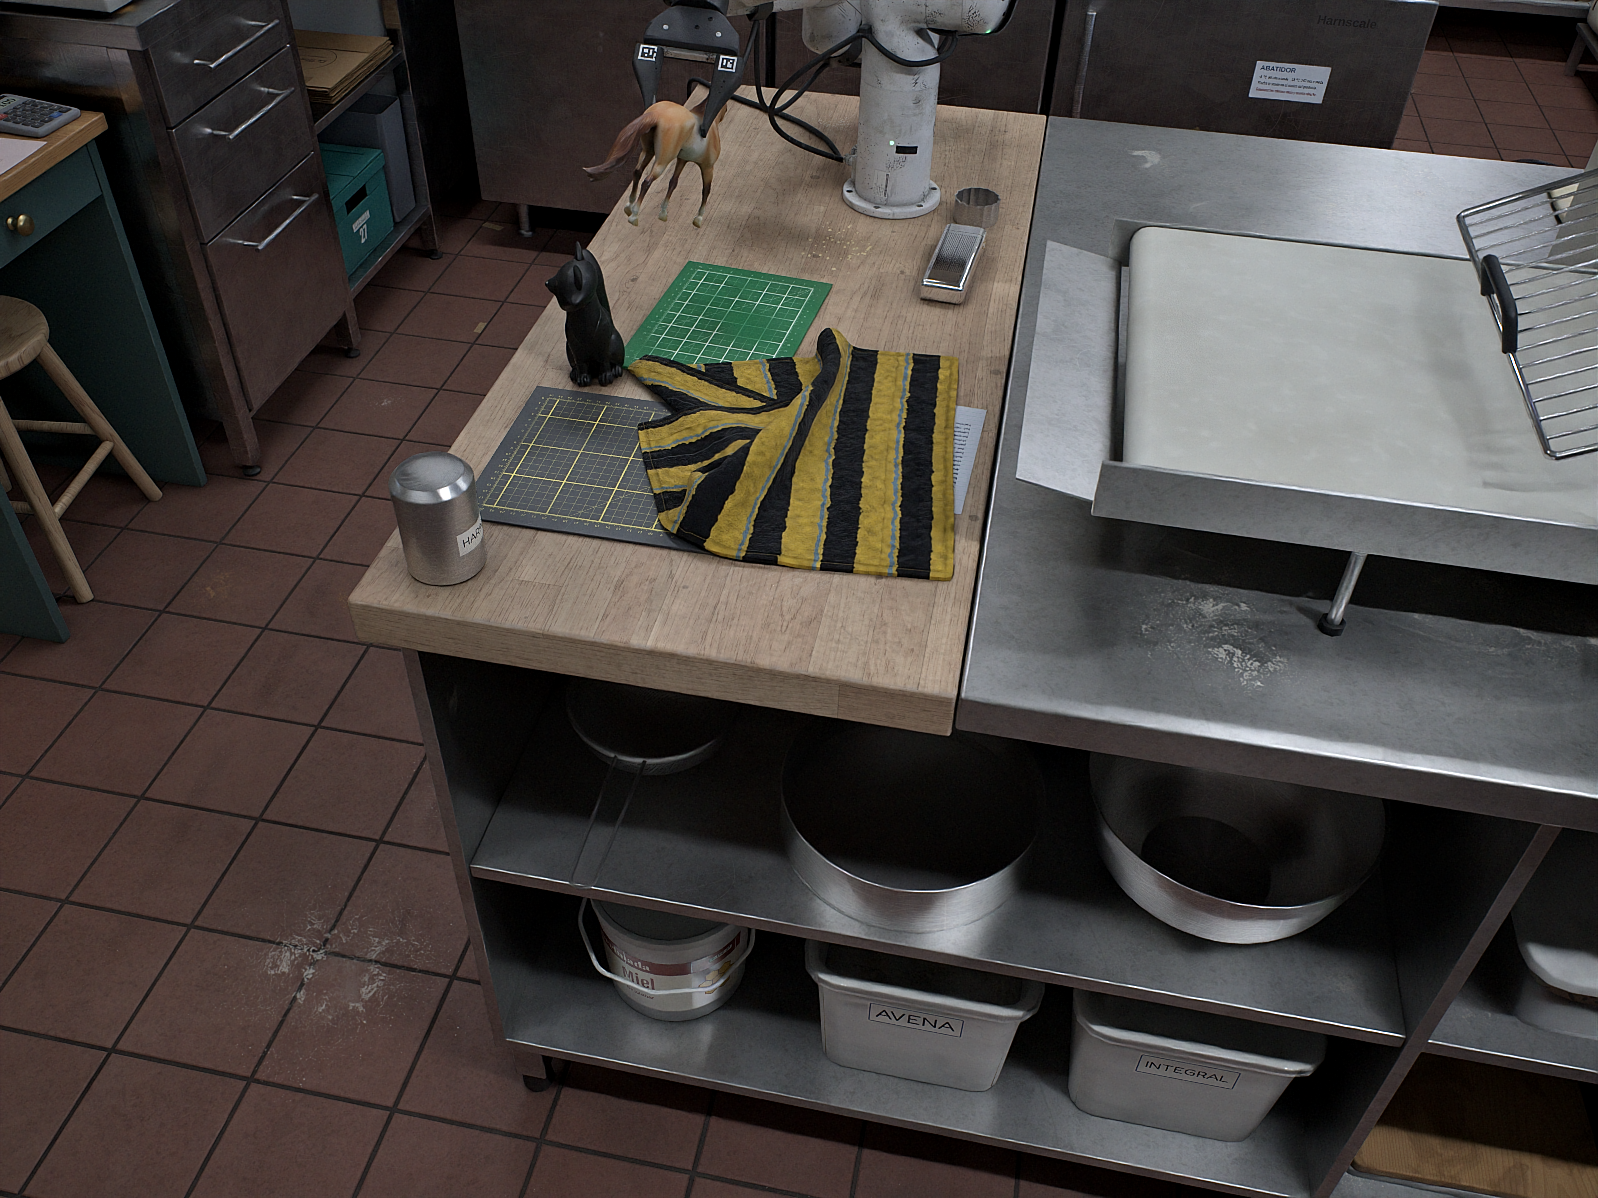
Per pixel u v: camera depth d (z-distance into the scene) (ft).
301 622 7.959
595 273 4.345
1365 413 3.751
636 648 3.633
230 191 8.165
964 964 4.475
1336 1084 4.891
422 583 3.793
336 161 10.055
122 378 8.416
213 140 7.924
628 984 5.197
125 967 6.203
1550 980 4.058
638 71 4.727
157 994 6.103
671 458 4.218
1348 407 3.772
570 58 10.181
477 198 12.187
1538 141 13.712
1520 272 4.394
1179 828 4.859
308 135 8.934
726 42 4.747
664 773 5.006
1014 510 4.107
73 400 8.086
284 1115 5.690
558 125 10.553
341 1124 5.666
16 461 7.545
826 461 4.241
